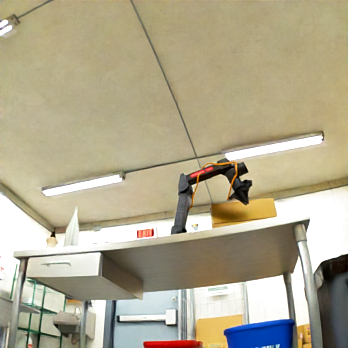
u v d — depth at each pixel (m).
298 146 2.969
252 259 1.312
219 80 2.450
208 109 2.740
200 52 2.225
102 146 3.215
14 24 1.881
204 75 2.417
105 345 3.373
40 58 2.271
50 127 2.975
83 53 2.252
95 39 2.142
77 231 1.470
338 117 2.660
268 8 1.812
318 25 1.847
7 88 2.522
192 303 3.337
